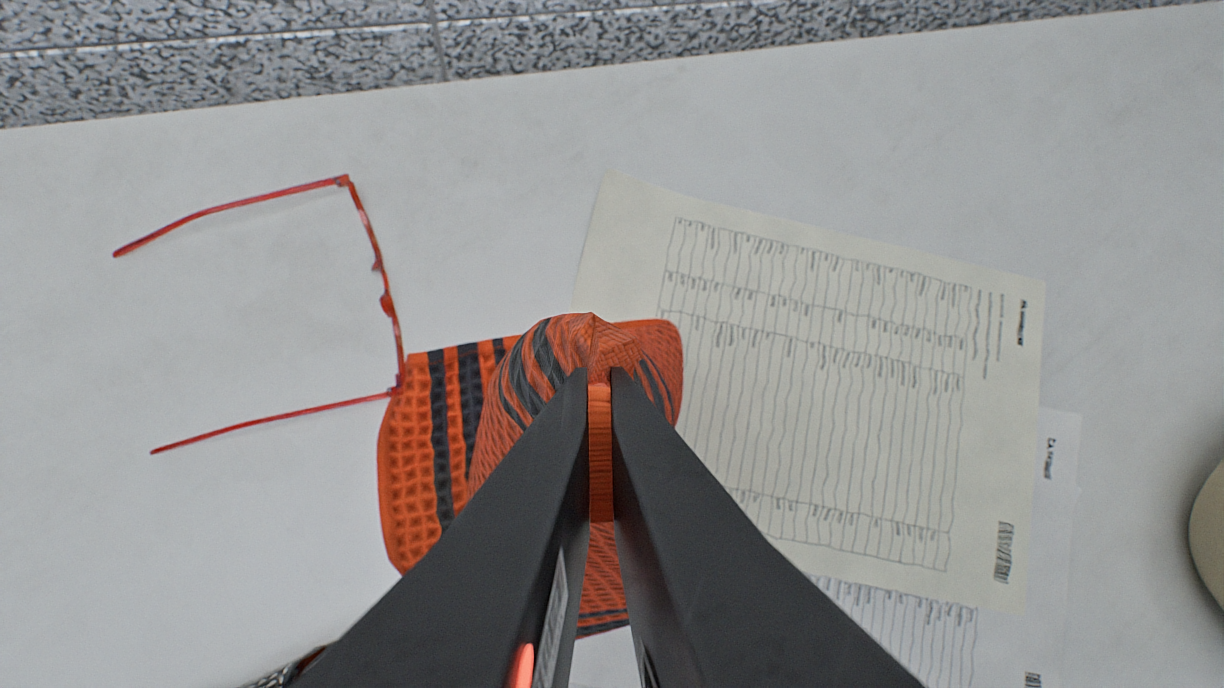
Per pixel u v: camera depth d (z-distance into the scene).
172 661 0.366
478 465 0.266
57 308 0.395
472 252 0.429
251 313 0.407
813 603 0.056
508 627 0.054
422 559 0.060
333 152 0.432
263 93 0.653
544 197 0.441
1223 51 0.526
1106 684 0.420
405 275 0.421
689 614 0.055
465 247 0.429
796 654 0.051
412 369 0.389
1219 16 0.532
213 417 0.393
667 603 0.059
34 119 0.635
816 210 0.461
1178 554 0.442
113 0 0.521
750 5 0.648
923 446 0.435
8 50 0.553
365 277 0.418
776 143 0.468
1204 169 0.503
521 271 0.430
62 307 0.395
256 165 0.424
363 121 0.438
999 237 0.473
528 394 0.155
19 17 0.521
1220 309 0.481
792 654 0.051
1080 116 0.500
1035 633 0.420
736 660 0.051
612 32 0.652
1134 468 0.450
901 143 0.479
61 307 0.395
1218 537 0.386
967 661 0.412
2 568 0.366
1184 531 0.445
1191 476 0.454
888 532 0.420
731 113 0.468
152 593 0.372
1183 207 0.494
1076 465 0.443
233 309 0.406
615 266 0.436
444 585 0.058
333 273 0.417
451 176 0.437
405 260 0.423
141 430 0.387
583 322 0.104
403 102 0.443
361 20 0.583
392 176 0.433
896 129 0.480
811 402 0.432
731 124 0.467
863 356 0.442
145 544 0.376
